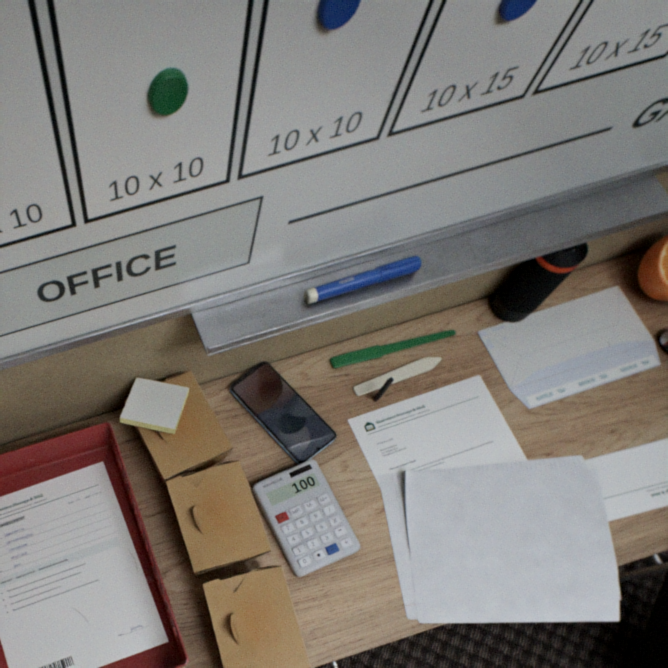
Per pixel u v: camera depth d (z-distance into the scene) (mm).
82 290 571
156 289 604
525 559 772
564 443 814
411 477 797
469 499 796
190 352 768
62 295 568
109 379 768
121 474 811
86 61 371
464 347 857
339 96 454
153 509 807
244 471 818
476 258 663
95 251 527
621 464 802
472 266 647
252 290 649
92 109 402
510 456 811
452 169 573
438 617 757
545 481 798
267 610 703
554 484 797
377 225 619
